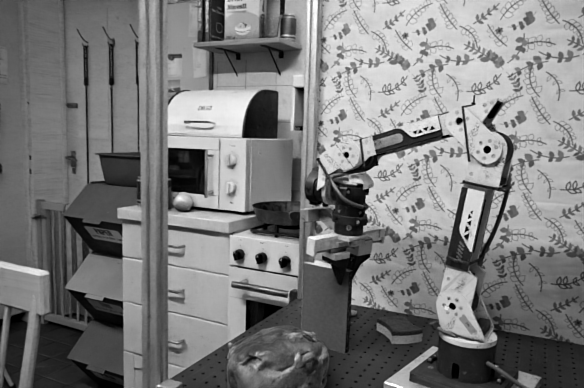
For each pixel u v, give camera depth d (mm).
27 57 2998
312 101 1296
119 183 2262
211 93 2018
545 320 1142
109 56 2992
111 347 2261
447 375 873
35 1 2996
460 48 1162
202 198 1915
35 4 2997
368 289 1313
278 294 1572
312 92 1293
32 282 1055
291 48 2173
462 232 848
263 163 1921
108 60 3034
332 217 997
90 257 2336
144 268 811
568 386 922
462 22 1155
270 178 1977
